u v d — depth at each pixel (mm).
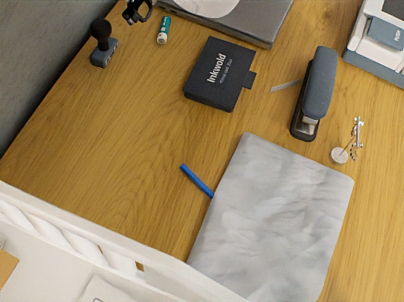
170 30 628
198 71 570
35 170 498
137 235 470
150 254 186
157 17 639
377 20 579
